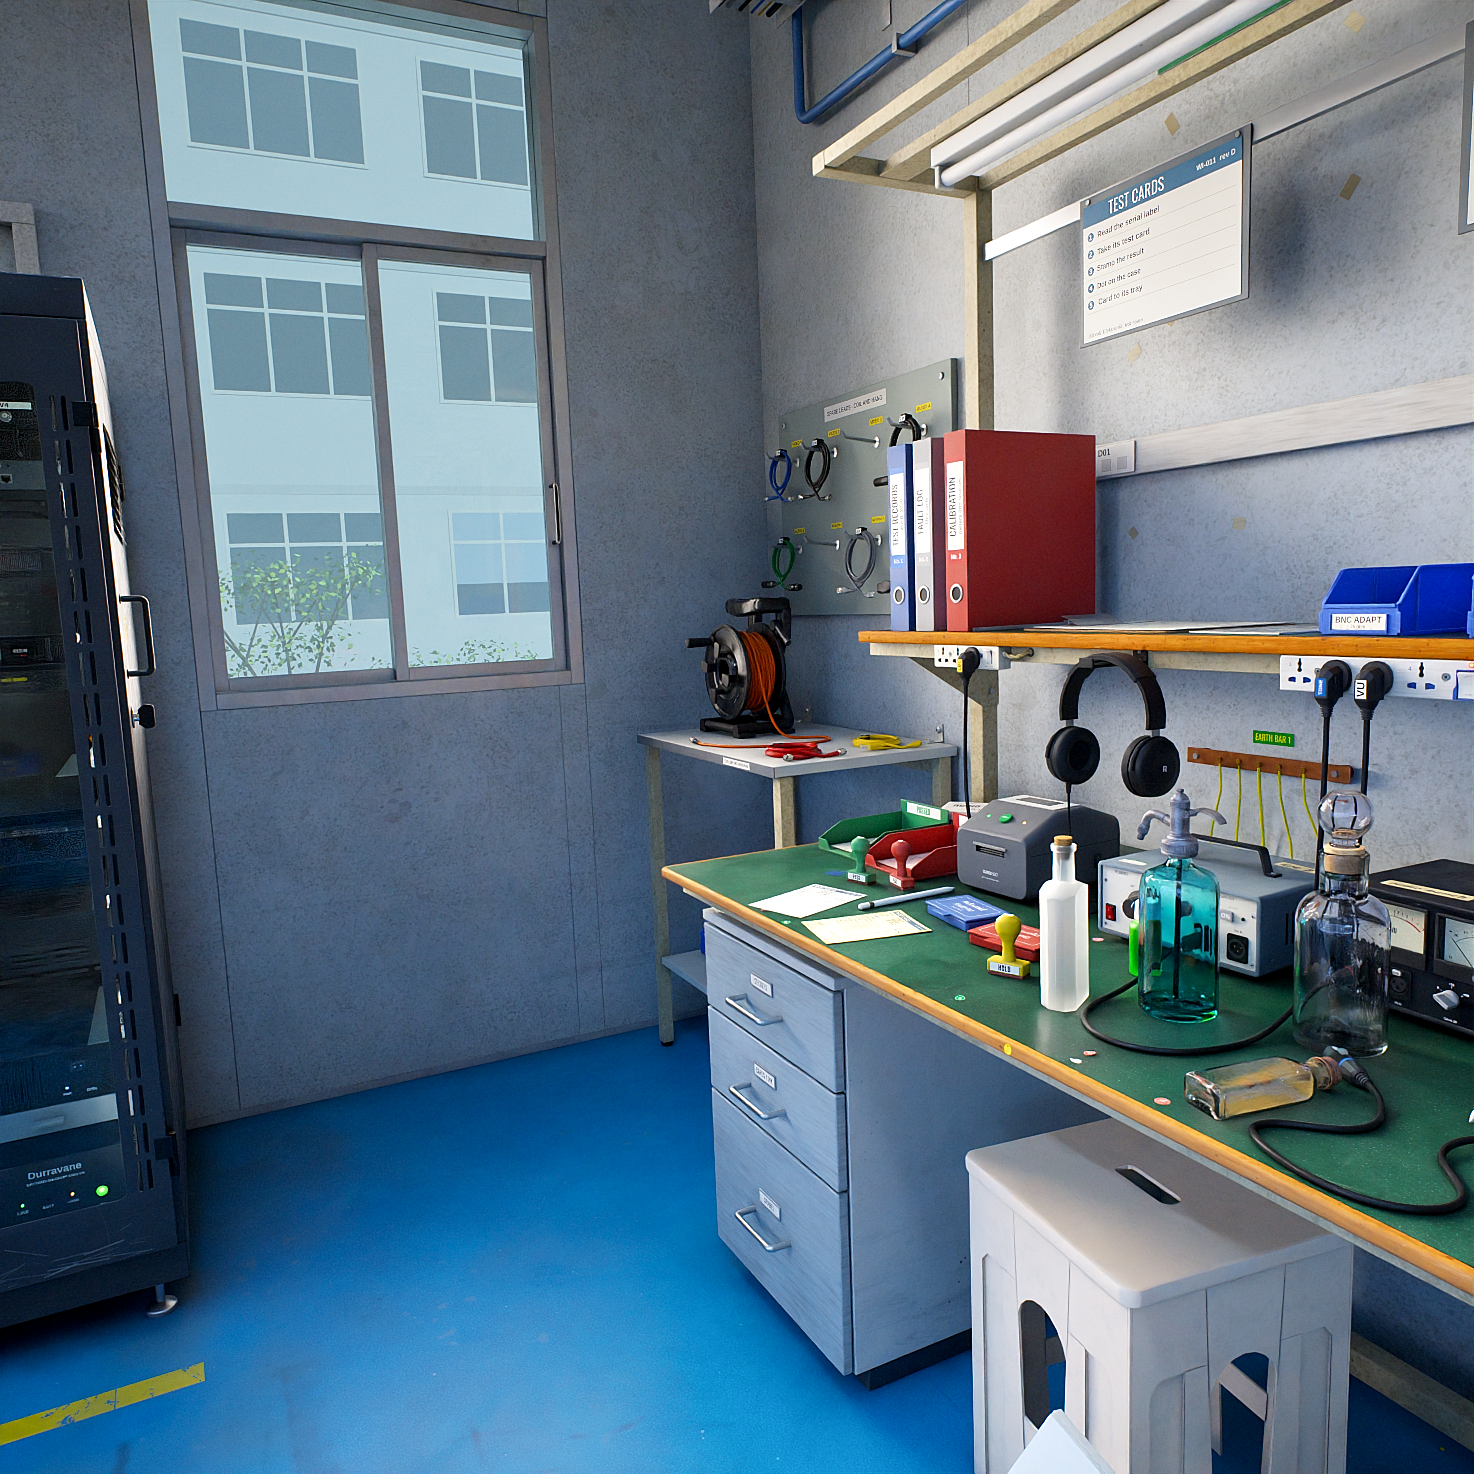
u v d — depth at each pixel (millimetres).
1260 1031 1103
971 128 1695
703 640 2725
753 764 2237
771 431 2968
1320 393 1569
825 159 1847
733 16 2858
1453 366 1406
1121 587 1929
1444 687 1094
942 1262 1626
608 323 2785
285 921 2573
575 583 2814
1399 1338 1594
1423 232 1424
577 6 2677
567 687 2826
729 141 2885
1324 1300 1209
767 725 2652
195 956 2494
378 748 2631
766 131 2849
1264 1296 1178
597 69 2713
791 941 1492
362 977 2664
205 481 2467
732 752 2394
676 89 2808
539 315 2736
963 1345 1677
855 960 1367
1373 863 1563
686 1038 2927
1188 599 1805
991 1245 1361
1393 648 1136
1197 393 1753
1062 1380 1611
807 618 2890
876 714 2644
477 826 2755
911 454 1883
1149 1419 1141
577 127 2704
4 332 1569
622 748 2910
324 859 2599
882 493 2509
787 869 1837
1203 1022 1132
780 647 2651
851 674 2726
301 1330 1795
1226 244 1555
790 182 2769
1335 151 1517
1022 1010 1184
